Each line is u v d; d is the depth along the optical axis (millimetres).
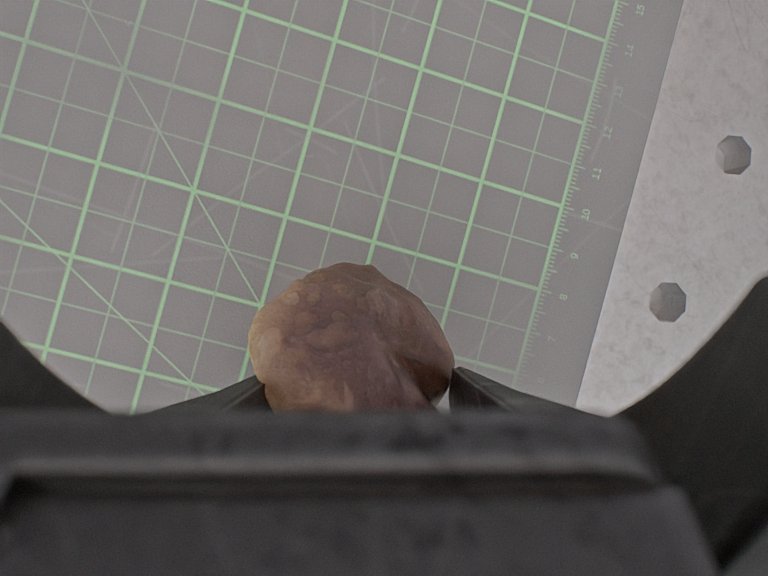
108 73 154
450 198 167
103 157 154
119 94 154
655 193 178
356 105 163
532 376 172
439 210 167
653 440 52
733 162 190
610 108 173
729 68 181
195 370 159
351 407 121
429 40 165
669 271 180
